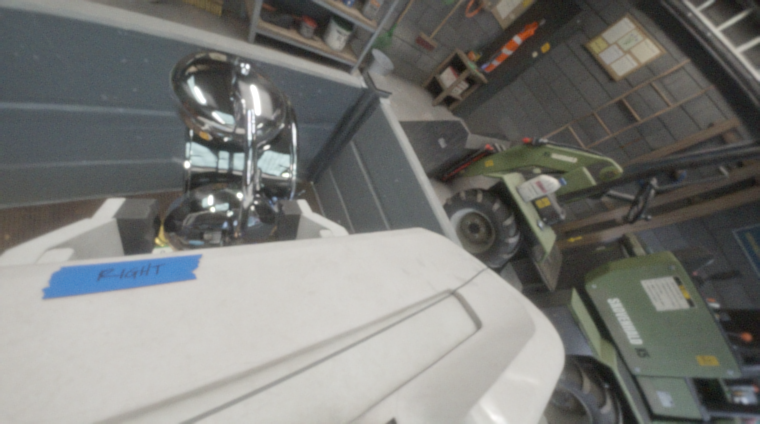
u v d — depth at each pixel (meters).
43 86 0.171
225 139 0.091
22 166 0.225
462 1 2.125
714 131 1.818
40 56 0.153
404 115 2.376
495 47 2.859
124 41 0.173
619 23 2.208
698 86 1.875
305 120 0.375
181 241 0.090
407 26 2.172
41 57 0.154
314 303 0.054
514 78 3.042
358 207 0.449
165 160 0.323
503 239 1.324
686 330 0.921
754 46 1.555
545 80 2.820
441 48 2.642
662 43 2.003
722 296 1.904
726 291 1.881
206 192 0.091
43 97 0.181
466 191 1.596
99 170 0.283
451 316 0.067
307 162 0.510
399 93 2.576
